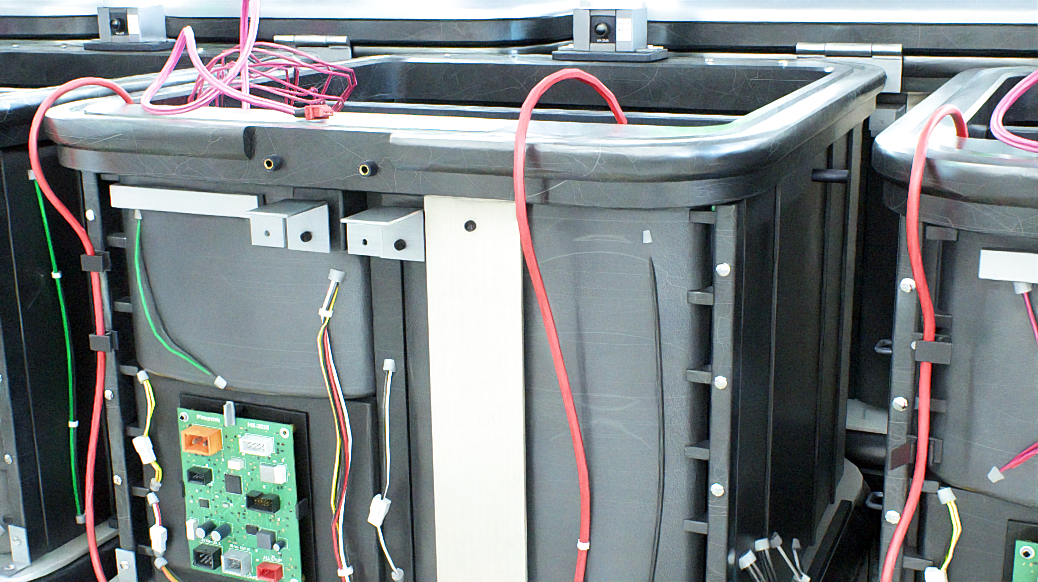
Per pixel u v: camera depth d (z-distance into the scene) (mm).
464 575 852
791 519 986
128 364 971
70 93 1025
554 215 773
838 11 1241
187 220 889
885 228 1339
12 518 1063
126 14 1433
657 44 1322
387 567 926
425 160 743
